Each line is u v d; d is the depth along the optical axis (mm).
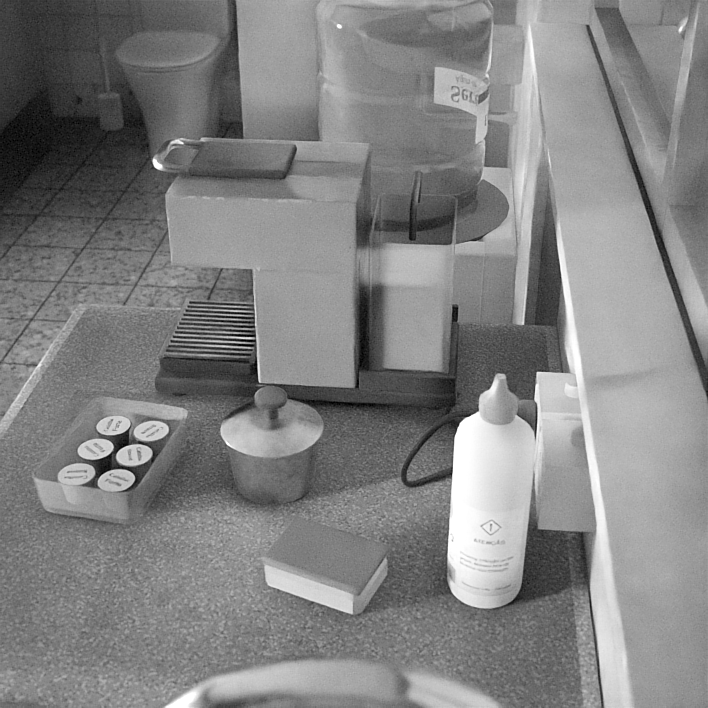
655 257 1102
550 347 1325
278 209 1092
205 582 973
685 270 1019
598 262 1093
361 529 1034
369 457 1133
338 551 954
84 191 4113
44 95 4374
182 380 1213
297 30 2962
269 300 1147
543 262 1701
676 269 1061
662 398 879
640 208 1209
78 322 1382
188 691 433
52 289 3425
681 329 976
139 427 1126
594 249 1119
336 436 1166
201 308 1311
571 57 1724
